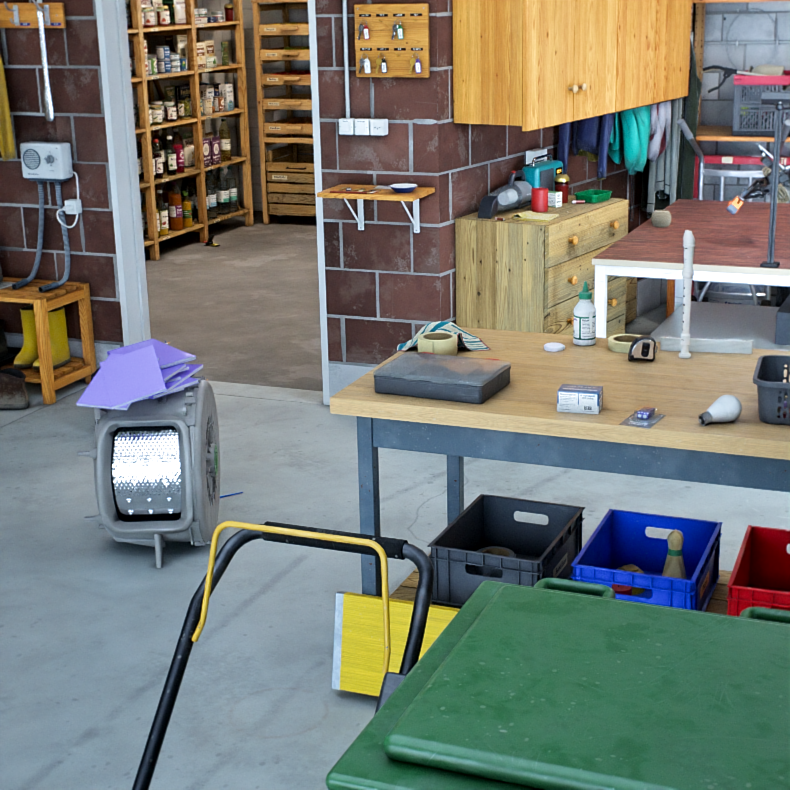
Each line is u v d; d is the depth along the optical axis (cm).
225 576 429.0
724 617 164.6
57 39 597.3
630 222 710.0
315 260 899.4
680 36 647.1
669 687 148.9
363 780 138.4
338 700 354.4
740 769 133.6
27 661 378.8
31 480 515.4
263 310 768.4
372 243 568.6
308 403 599.9
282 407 595.2
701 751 136.8
